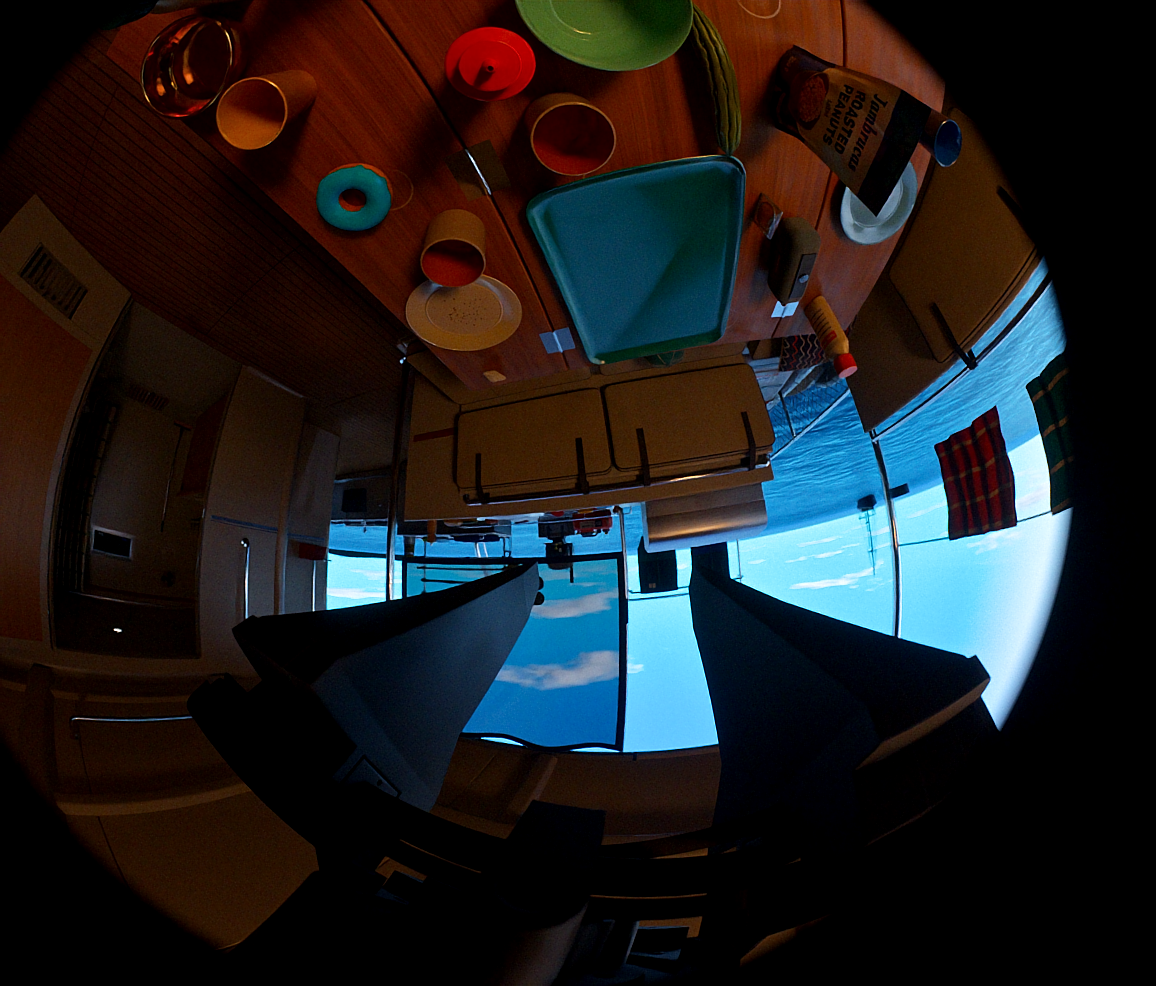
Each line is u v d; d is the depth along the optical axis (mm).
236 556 1530
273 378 1955
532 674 1077
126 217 536
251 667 1367
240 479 1666
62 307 480
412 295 473
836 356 375
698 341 573
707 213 310
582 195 320
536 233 368
